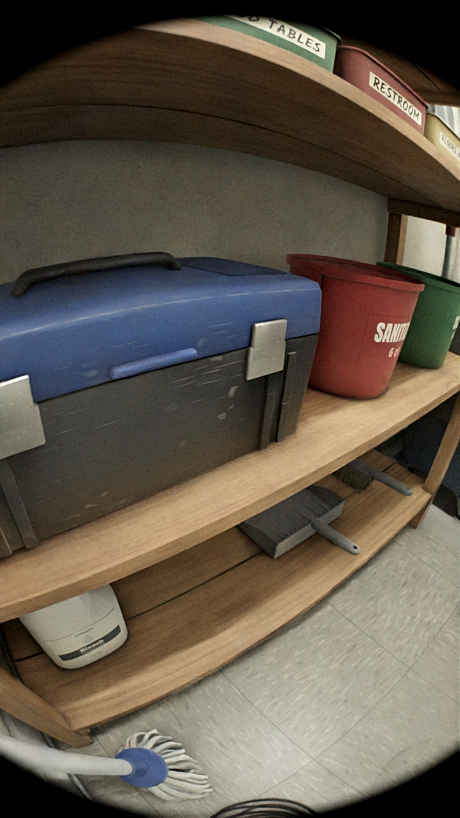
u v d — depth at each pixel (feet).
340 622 2.409
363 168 1.543
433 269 3.650
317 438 1.430
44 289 0.894
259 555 2.444
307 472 1.245
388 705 1.724
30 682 1.400
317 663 2.107
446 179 1.196
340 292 1.463
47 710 1.070
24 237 1.299
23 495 0.794
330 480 3.183
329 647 2.220
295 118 0.894
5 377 0.652
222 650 1.797
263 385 1.181
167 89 0.664
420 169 1.191
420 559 2.917
